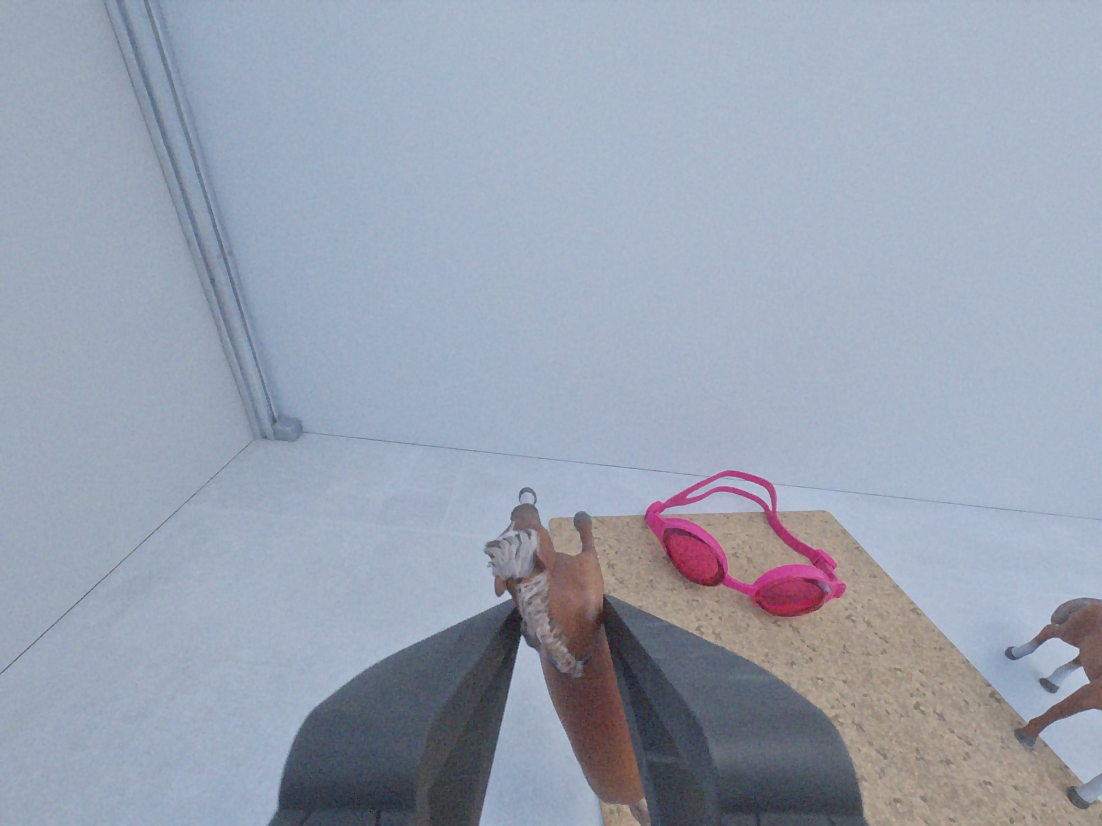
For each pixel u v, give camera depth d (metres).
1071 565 0.418
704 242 0.335
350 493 0.386
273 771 0.218
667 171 0.308
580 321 0.374
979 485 0.465
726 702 0.065
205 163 0.313
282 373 0.412
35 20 0.222
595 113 0.291
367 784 0.057
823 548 0.393
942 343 0.375
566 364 0.398
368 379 0.413
